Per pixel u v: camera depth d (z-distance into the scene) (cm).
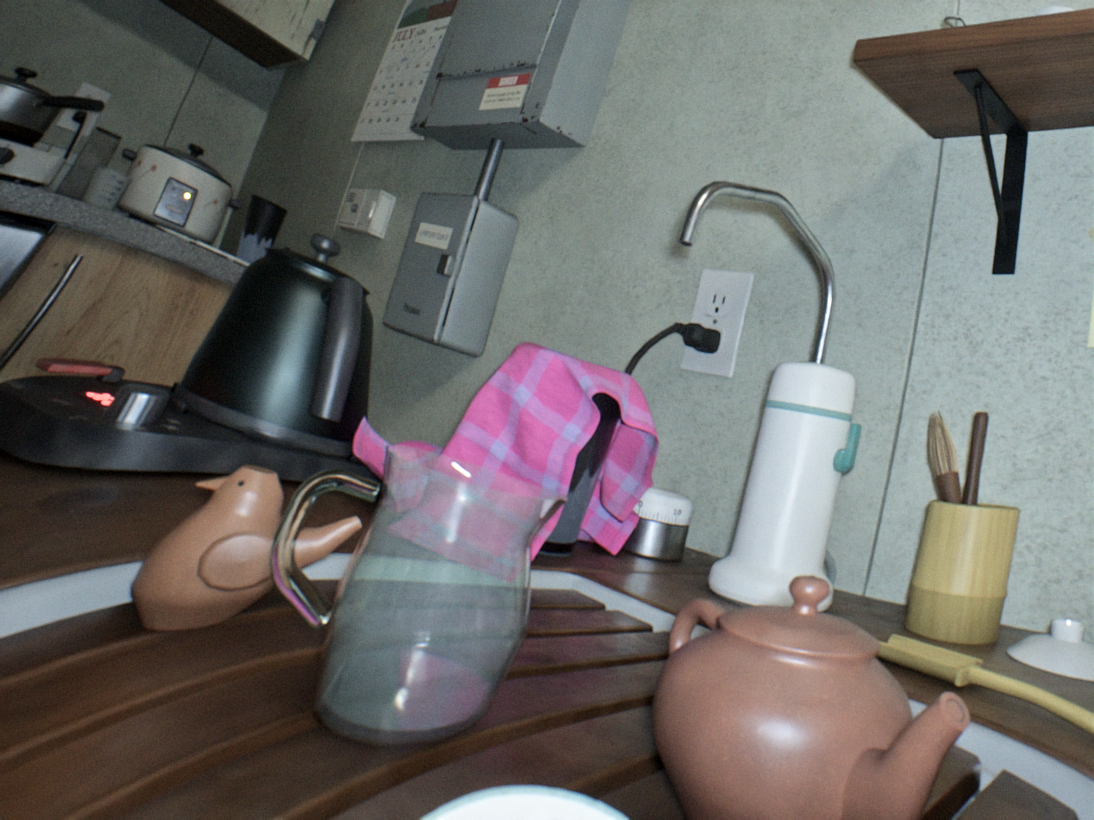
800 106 94.4
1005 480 60.4
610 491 53.8
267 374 46.4
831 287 61.5
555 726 25.1
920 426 67.3
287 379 47.0
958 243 75.1
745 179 93.3
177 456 37.7
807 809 18.0
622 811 20.5
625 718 26.0
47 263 105.8
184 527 26.3
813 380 55.9
